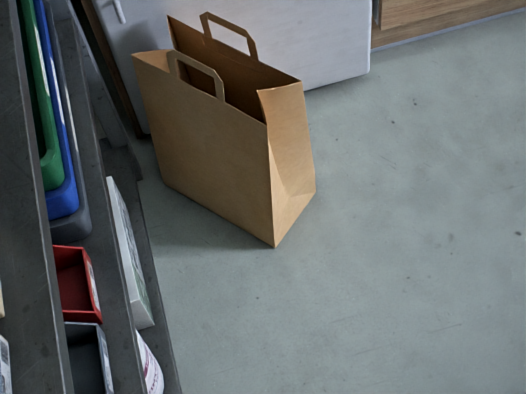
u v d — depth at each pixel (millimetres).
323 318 1692
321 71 1862
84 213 1173
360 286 1717
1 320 718
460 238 1747
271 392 1629
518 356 1617
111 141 1737
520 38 1978
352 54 1839
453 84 1934
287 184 1716
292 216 1784
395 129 1891
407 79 1953
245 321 1705
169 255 1793
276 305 1715
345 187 1831
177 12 1589
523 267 1703
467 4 1837
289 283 1736
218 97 1450
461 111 1897
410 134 1880
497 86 1920
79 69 1355
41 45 1203
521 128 1860
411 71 1963
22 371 694
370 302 1699
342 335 1671
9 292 730
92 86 1575
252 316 1708
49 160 1022
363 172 1845
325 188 1835
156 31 1619
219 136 1547
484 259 1720
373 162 1855
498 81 1926
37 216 764
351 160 1863
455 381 1605
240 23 1661
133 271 1474
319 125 1915
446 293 1692
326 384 1627
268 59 1779
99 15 1547
